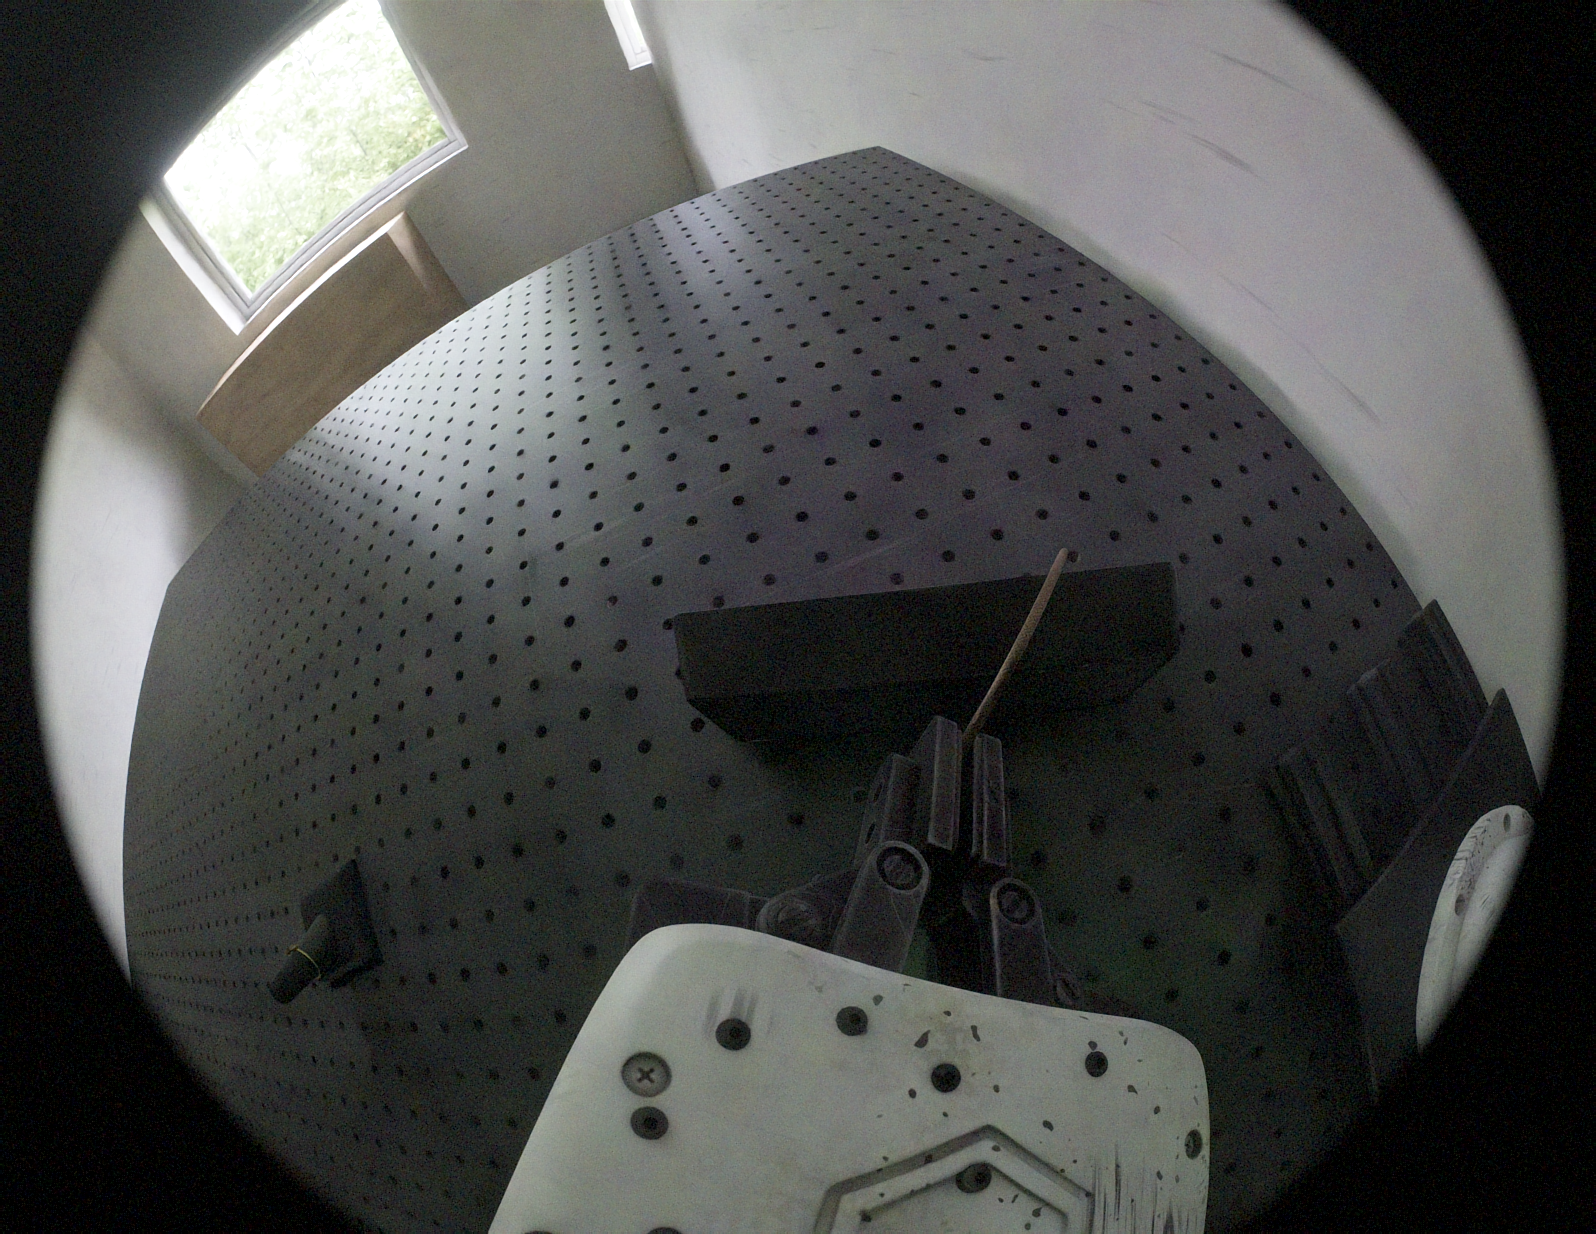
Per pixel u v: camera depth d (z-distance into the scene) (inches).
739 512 10.29
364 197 61.20
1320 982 4.20
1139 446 9.22
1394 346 5.56
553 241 83.63
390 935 7.47
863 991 2.20
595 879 7.55
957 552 8.97
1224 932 5.23
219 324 56.19
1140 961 5.44
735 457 11.00
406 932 7.48
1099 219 12.53
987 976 3.03
